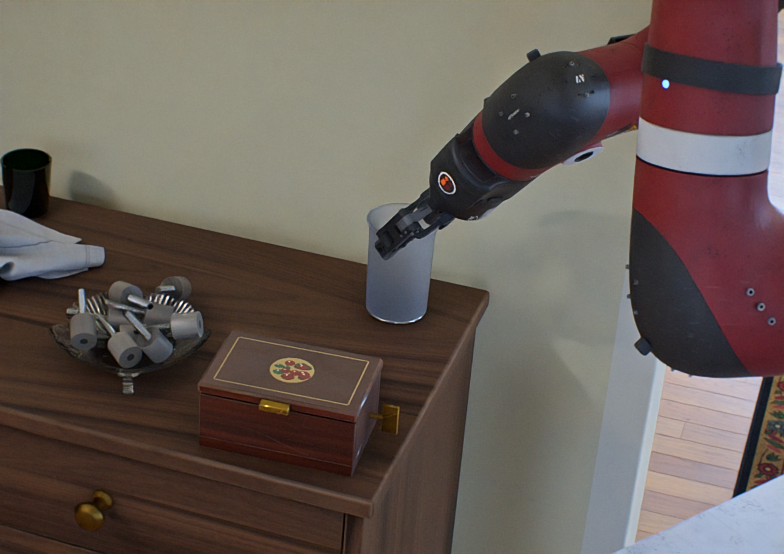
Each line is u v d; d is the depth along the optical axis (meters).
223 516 1.758
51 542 1.847
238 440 1.717
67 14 2.067
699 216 1.401
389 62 1.971
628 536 2.195
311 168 2.063
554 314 2.054
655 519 2.964
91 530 1.770
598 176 1.958
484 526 2.224
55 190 2.187
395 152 2.020
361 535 1.715
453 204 1.746
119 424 1.752
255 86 2.036
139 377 1.825
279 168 2.076
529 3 1.889
